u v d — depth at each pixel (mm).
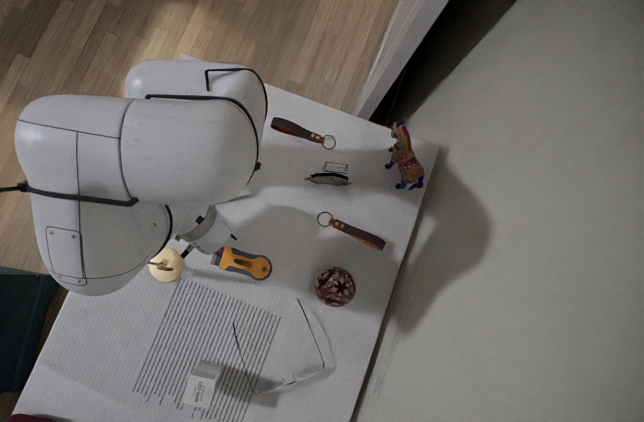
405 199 669
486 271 421
